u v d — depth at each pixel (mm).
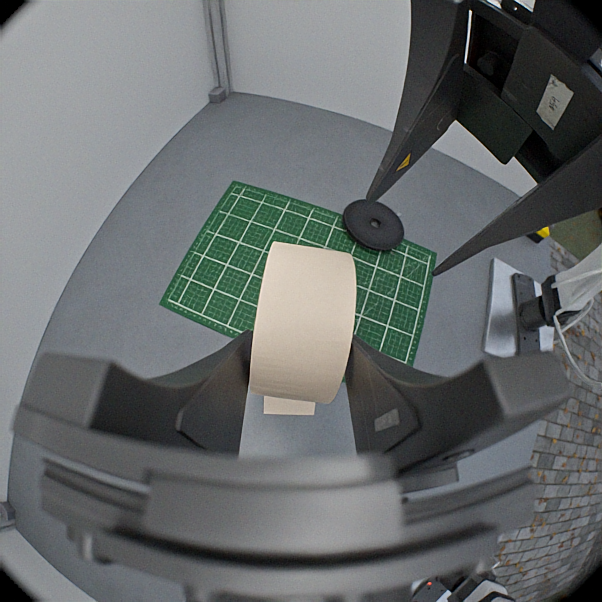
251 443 403
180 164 585
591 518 840
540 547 858
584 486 992
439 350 466
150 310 466
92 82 307
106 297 469
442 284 510
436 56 71
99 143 410
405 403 64
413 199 577
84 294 468
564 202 66
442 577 275
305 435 411
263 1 398
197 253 504
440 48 66
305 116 660
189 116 636
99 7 191
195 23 425
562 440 1158
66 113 296
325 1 372
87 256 496
